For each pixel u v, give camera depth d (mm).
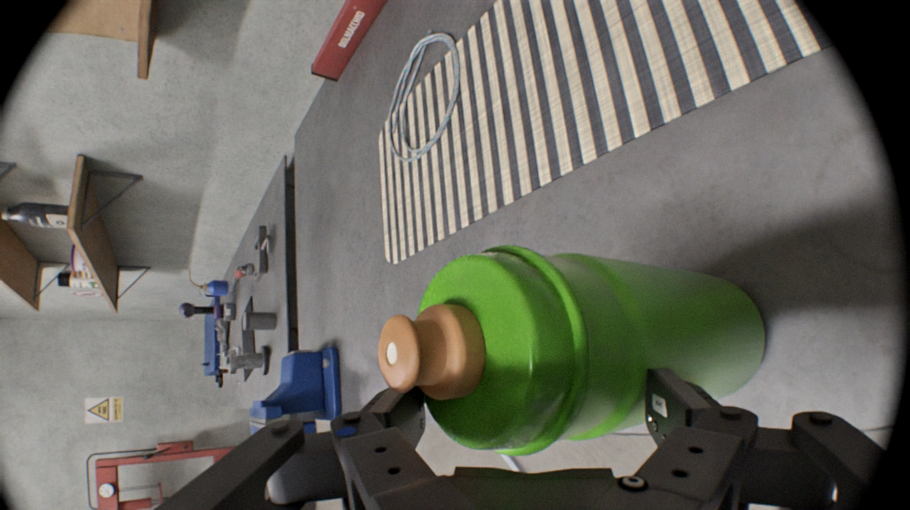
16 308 2425
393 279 559
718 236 228
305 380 720
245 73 825
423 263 496
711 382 168
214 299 2381
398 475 70
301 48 780
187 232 1609
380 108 611
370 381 610
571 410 115
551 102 333
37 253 1593
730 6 213
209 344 2593
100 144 971
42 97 754
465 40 434
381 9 625
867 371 164
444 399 125
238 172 1216
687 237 244
